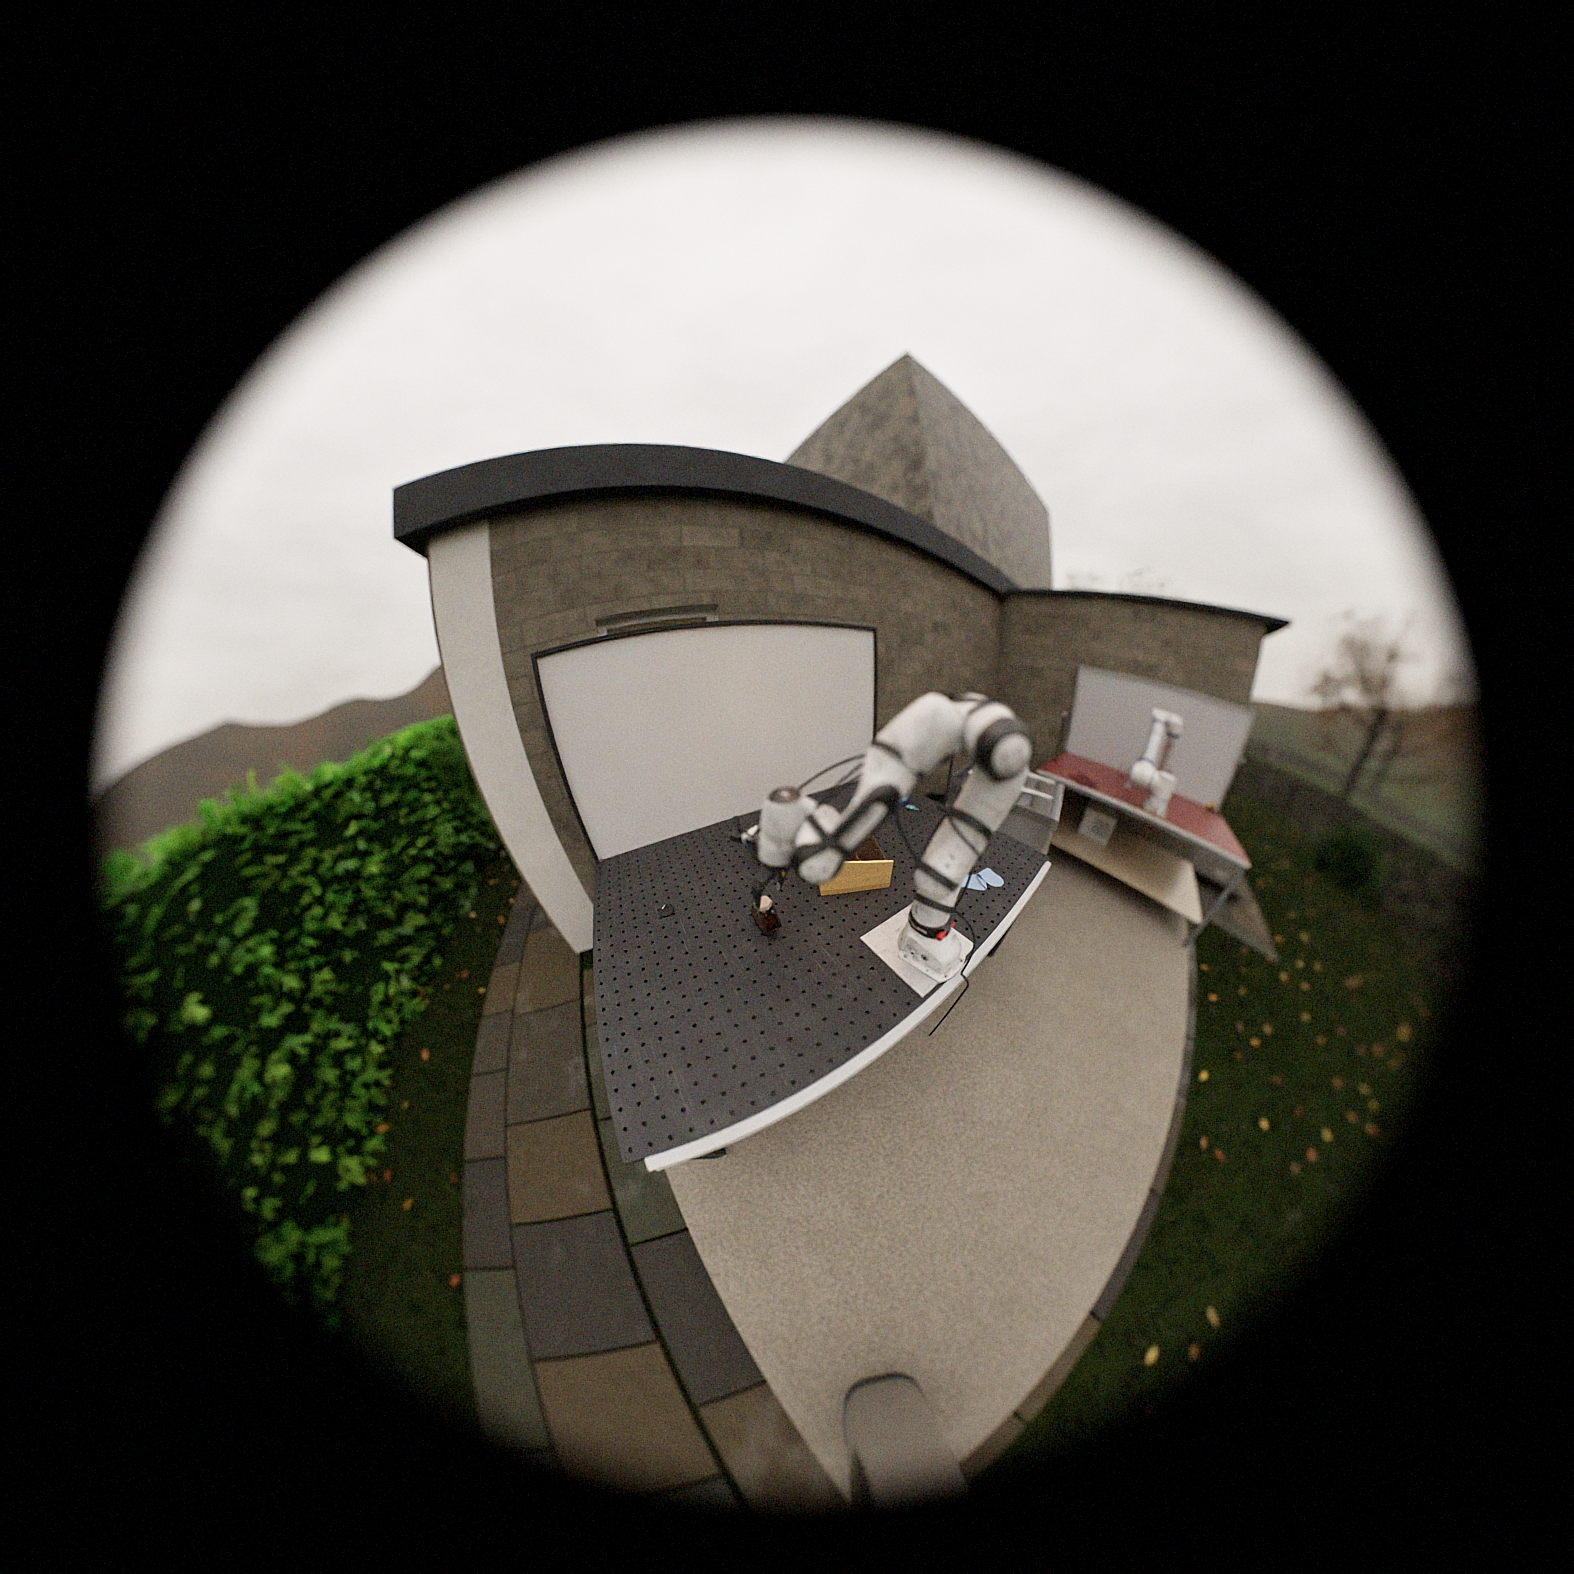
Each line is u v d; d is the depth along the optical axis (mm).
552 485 539
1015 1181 406
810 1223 441
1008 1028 1022
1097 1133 406
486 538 542
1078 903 1604
